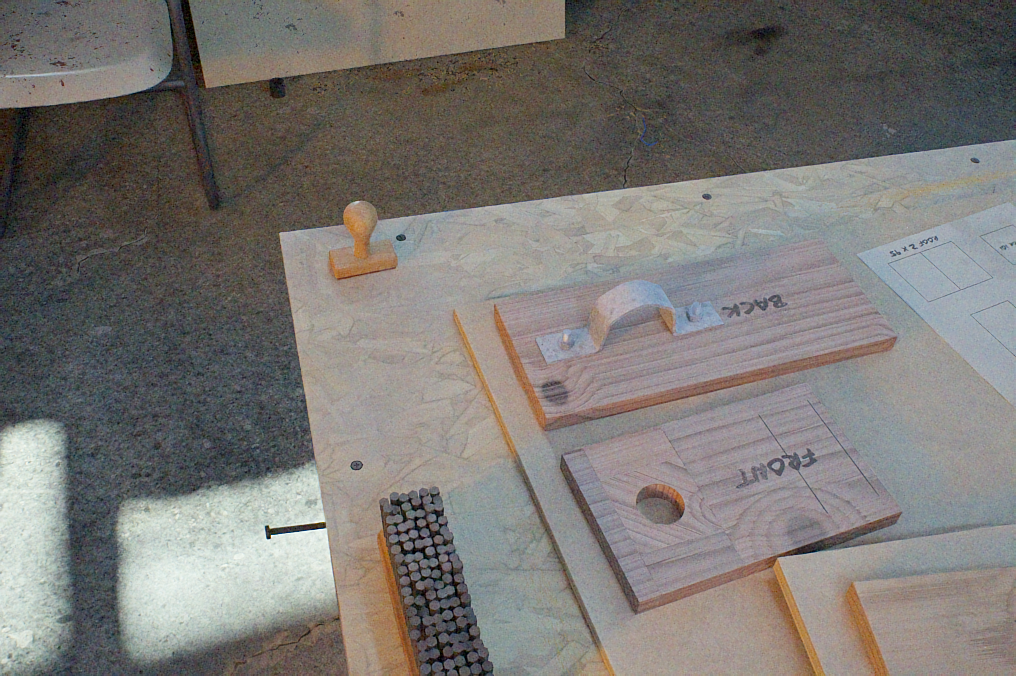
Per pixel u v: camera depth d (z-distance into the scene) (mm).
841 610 737
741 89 2992
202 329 2240
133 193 2536
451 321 964
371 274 1002
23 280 2313
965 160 1181
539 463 843
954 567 766
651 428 850
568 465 820
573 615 765
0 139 2654
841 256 1038
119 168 2599
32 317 2238
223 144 2688
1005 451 877
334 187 2592
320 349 932
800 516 798
